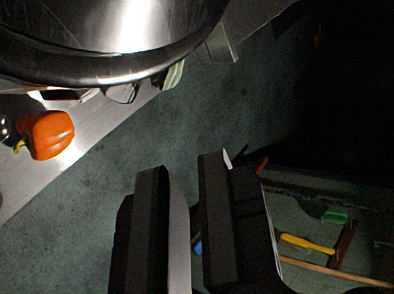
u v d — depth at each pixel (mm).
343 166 3987
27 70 210
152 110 1756
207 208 70
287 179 2040
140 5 229
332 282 1334
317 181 1926
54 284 1373
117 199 1635
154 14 245
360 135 3963
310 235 1615
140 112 1695
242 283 59
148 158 1768
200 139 2076
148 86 683
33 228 1289
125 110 645
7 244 1192
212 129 2157
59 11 191
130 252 69
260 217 69
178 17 270
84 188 1482
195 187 2086
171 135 1882
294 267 1489
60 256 1398
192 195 2072
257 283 53
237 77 2316
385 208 1549
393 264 1263
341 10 4195
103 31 222
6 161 470
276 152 2878
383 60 2916
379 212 1469
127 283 63
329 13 3774
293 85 3031
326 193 1817
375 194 1657
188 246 89
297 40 3044
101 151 1538
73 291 1456
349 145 3727
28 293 1266
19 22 179
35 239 1297
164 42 277
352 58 3170
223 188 73
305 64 3225
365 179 1765
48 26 193
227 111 2262
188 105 1963
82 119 574
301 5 3070
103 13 212
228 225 65
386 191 1639
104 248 1592
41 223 1319
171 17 263
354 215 1604
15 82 227
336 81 2871
